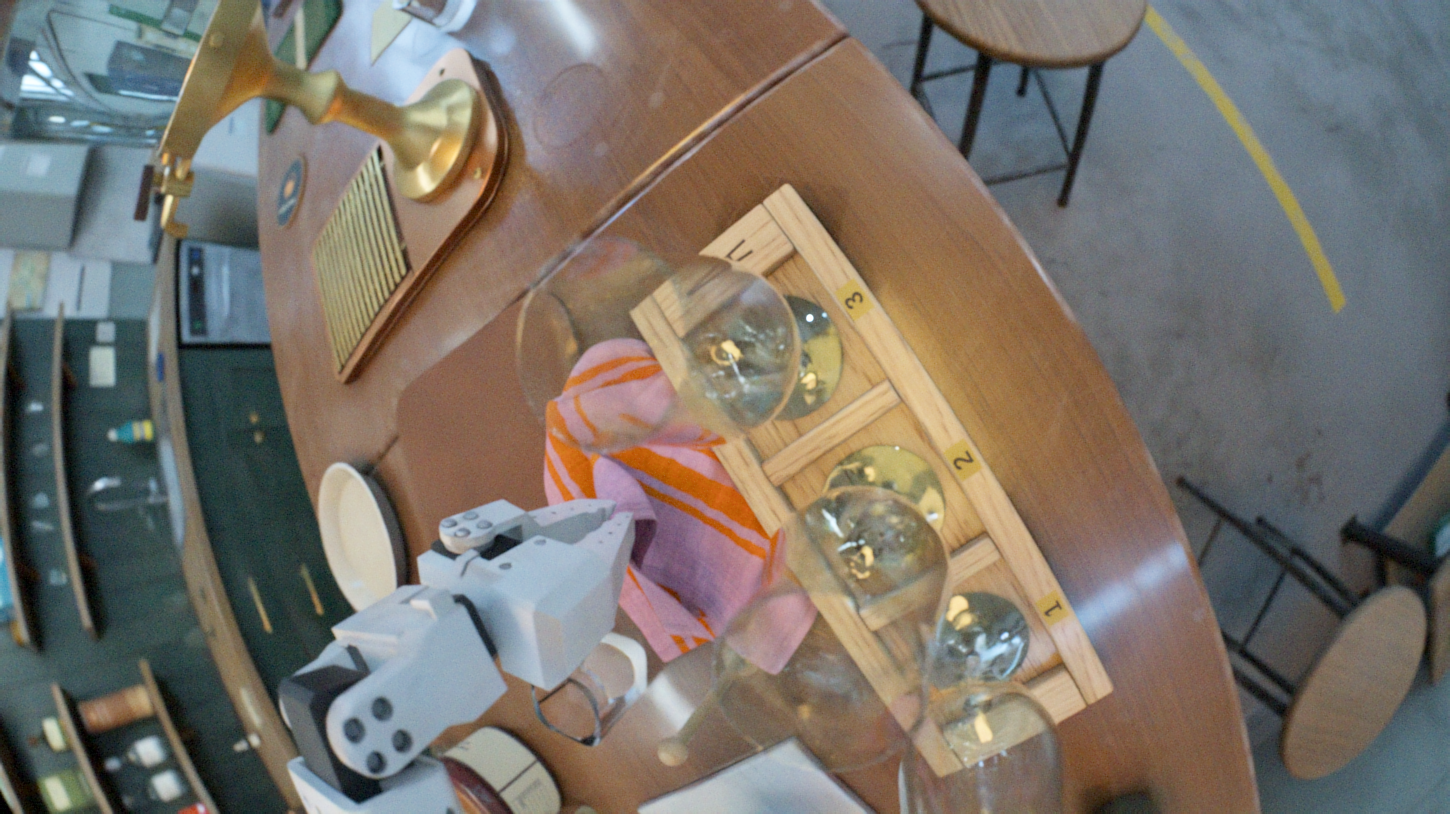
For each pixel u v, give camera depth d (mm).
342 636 119
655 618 289
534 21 318
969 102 643
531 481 314
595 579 165
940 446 221
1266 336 885
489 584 148
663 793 302
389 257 361
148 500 876
